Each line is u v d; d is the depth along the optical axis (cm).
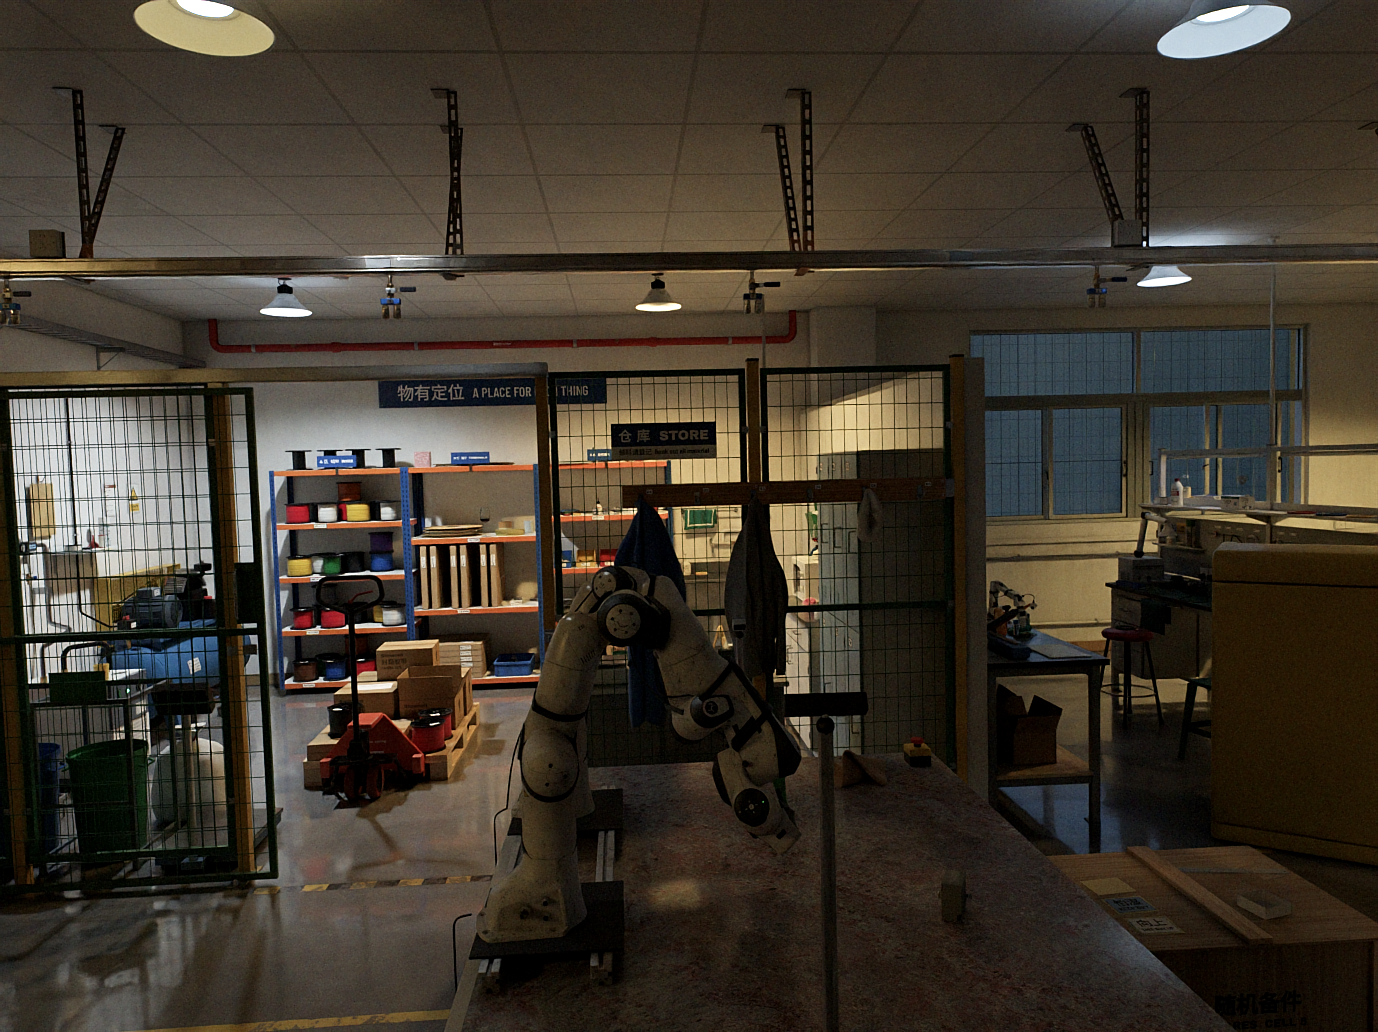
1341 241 587.4
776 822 190.7
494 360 787.6
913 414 493.7
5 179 400.1
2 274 303.8
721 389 801.9
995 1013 163.2
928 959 181.3
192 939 357.1
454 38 280.4
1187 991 168.5
